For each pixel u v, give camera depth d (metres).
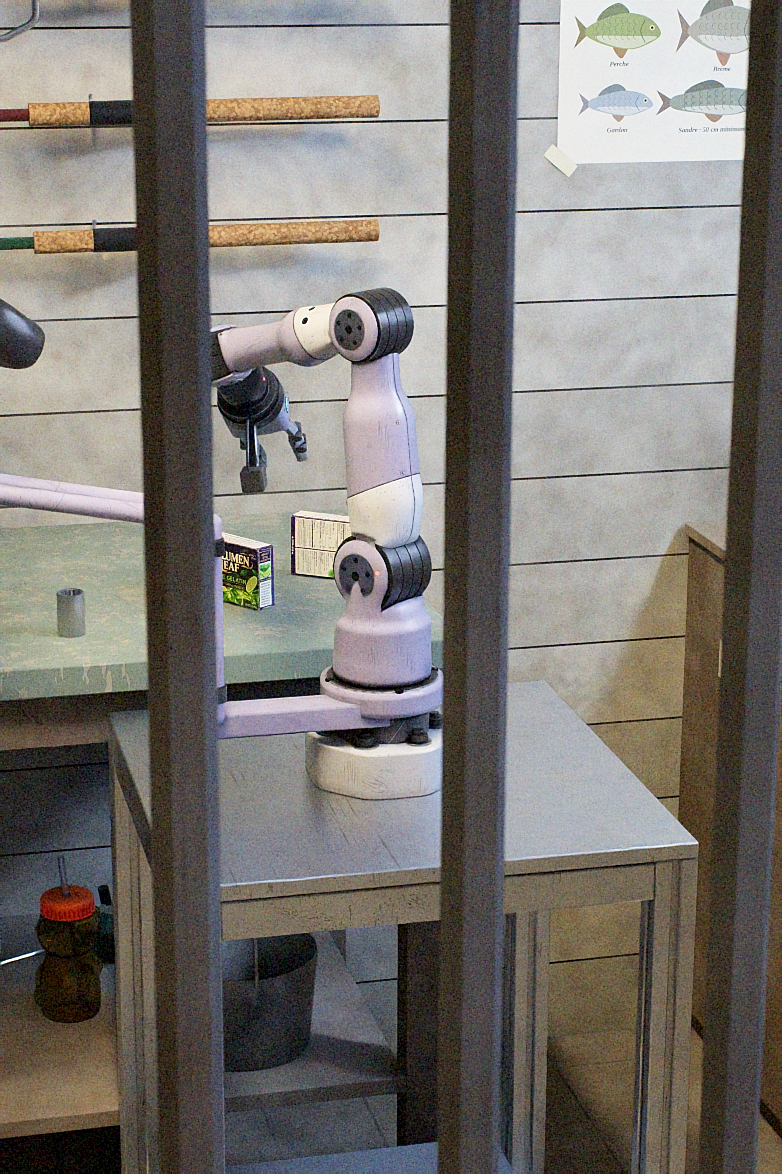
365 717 2.261
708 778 3.248
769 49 0.400
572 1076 3.314
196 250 0.385
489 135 0.391
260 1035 2.743
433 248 3.070
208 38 2.930
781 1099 3.064
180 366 0.389
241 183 2.988
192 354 0.389
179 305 0.386
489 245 0.396
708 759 3.244
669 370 3.193
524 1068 2.693
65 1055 2.795
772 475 0.420
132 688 2.520
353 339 2.199
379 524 2.231
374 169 3.024
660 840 2.172
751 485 0.420
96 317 2.991
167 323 0.387
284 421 2.493
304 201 3.013
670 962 2.204
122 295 2.991
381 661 2.257
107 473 3.048
